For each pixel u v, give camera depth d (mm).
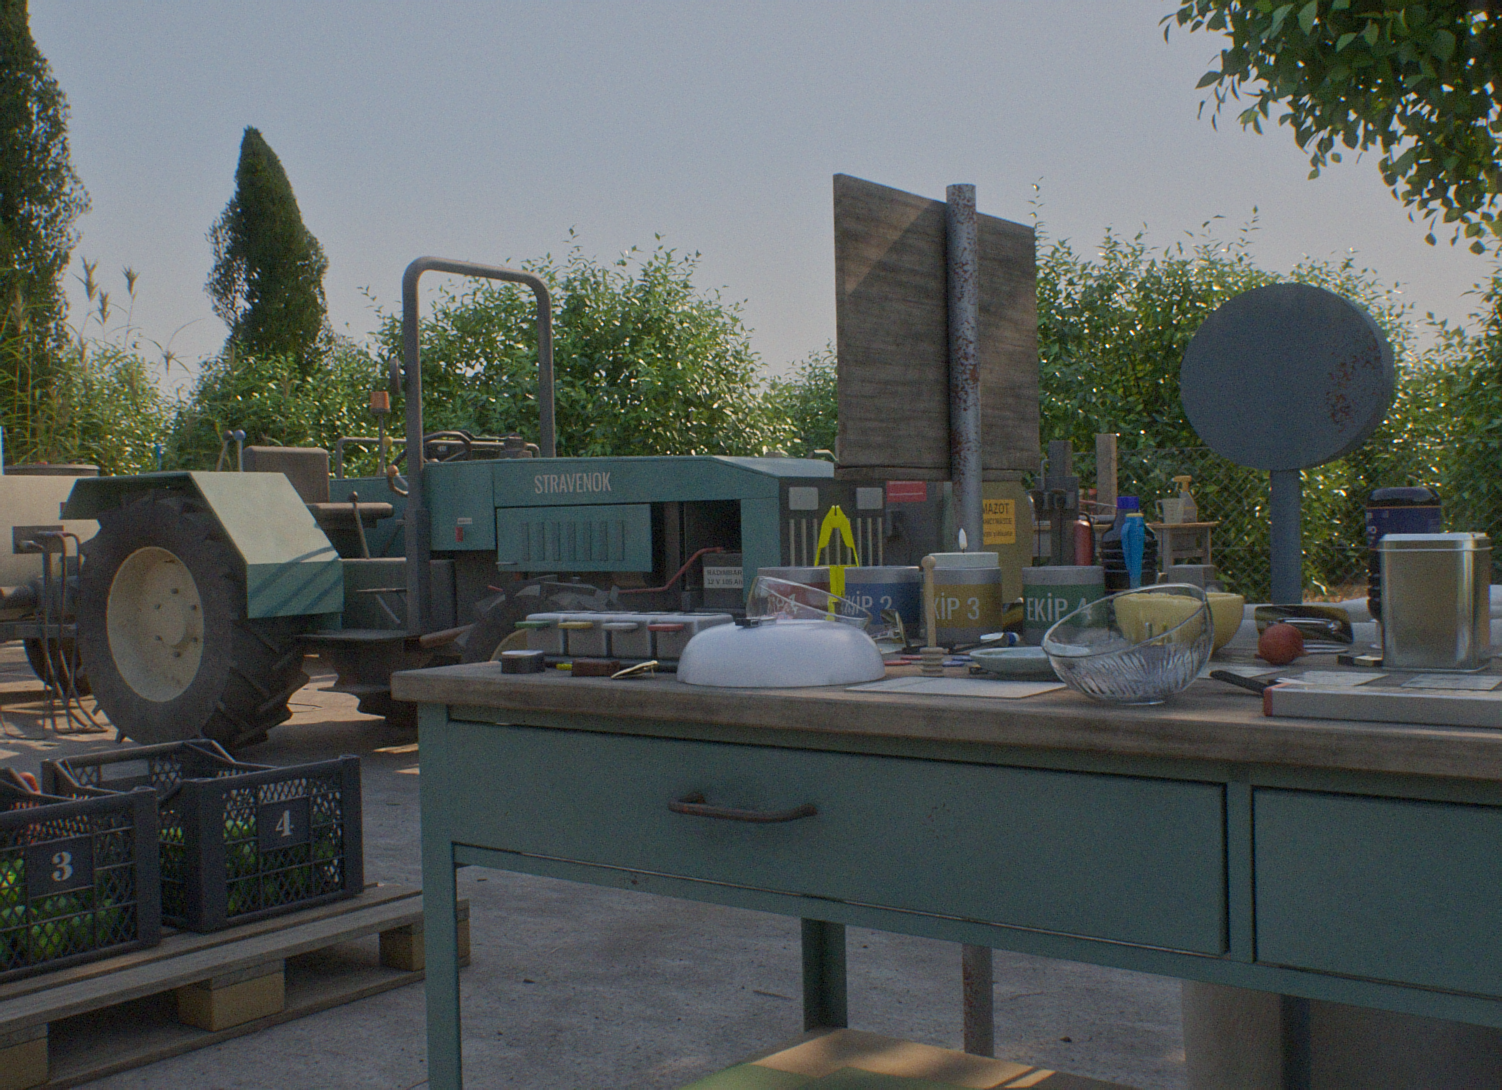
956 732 1145
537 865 1431
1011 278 2381
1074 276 14780
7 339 17417
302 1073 2529
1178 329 13270
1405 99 9095
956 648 1653
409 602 5679
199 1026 2704
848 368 2038
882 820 1207
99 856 2728
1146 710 1097
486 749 1459
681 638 1466
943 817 1176
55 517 7672
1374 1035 1739
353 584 6149
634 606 5318
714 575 5010
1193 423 1773
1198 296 12958
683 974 3040
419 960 3034
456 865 1539
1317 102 8929
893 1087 1772
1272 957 1034
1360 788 1001
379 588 6060
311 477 6692
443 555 5809
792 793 1256
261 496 5906
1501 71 6776
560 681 1385
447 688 1459
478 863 1476
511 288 16003
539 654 1473
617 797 1366
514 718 1442
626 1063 2542
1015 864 1142
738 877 1291
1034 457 2436
